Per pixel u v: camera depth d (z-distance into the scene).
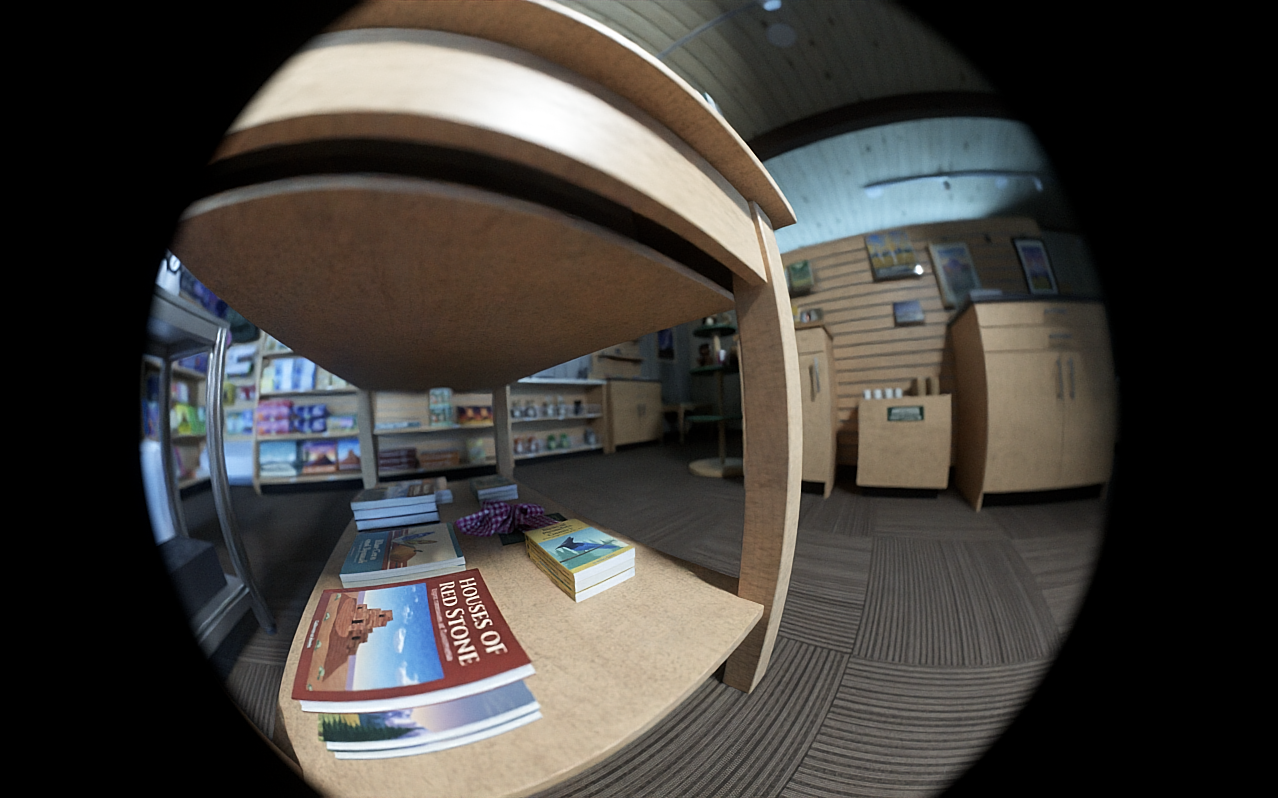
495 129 0.080
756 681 0.293
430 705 0.103
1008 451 0.380
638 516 1.247
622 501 1.483
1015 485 0.329
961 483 0.706
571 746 0.112
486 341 0.434
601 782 0.139
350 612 0.155
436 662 0.144
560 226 0.165
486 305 0.286
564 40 0.070
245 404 0.820
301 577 0.353
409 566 0.325
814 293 1.450
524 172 0.171
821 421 1.172
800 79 0.703
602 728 0.135
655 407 3.824
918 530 0.600
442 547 0.390
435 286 0.214
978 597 0.190
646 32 0.556
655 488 1.707
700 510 1.263
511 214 0.142
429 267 0.179
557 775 0.080
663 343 4.618
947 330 0.824
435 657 0.149
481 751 0.086
